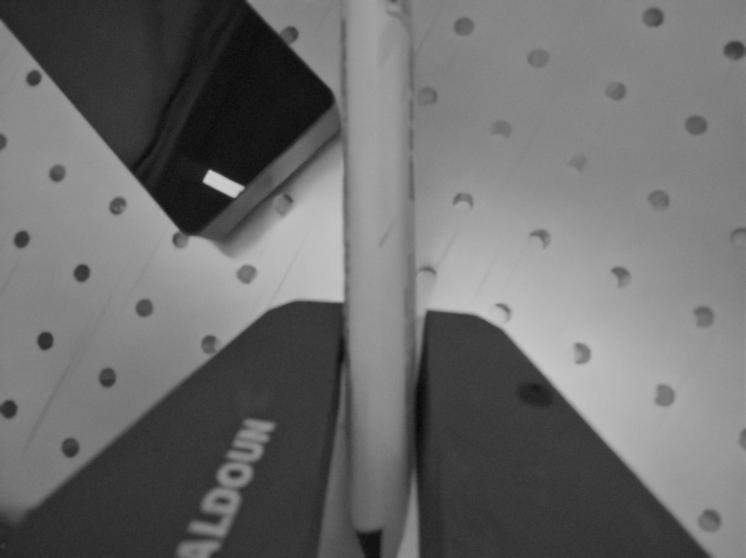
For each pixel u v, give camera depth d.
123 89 0.180
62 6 0.186
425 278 0.195
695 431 0.169
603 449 0.089
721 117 0.176
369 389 0.104
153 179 0.176
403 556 0.176
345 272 0.112
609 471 0.085
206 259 0.193
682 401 0.170
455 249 0.183
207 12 0.179
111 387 0.193
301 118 0.172
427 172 0.186
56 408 0.195
